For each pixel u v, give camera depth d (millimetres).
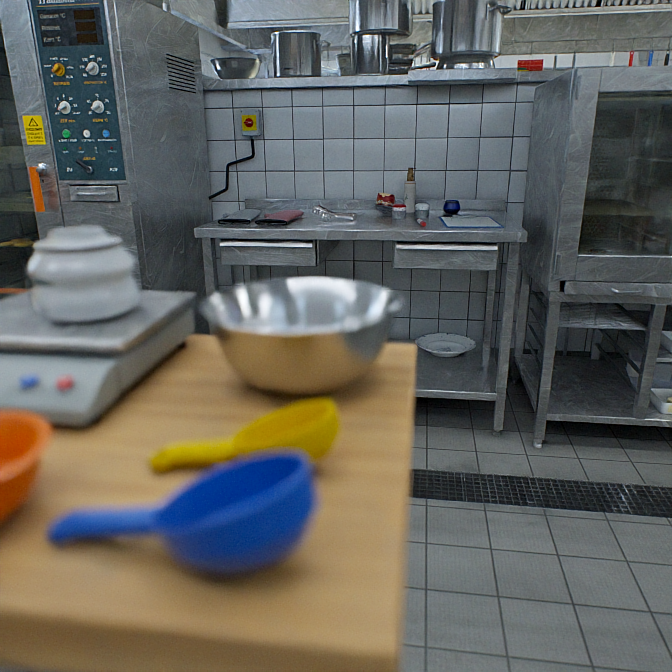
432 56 2642
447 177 2830
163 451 588
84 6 1957
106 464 588
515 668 1388
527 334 3026
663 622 1515
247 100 2853
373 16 2599
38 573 440
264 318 857
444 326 3079
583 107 1884
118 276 776
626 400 2428
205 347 920
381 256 3006
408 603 1586
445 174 2828
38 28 2003
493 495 2067
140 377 805
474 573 1693
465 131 2750
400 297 760
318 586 424
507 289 2262
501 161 2769
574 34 5366
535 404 2401
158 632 393
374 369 824
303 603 408
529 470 2216
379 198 2699
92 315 763
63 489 546
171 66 2440
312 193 2954
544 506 2002
